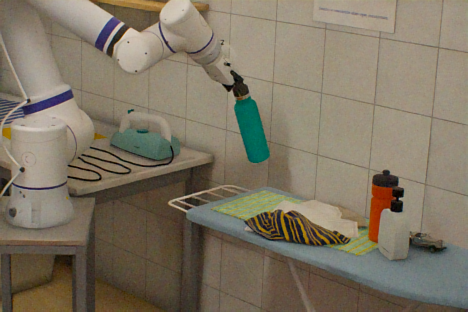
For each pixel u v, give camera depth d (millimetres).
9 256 2910
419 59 2666
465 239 2661
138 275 3712
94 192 2977
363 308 2959
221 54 2739
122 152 3282
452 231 2687
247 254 3274
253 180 3194
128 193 3087
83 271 2576
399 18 2688
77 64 3752
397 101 2742
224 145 3261
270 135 3107
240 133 3199
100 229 3832
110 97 3644
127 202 3682
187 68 3323
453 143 2636
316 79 2934
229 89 2882
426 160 2707
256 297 3280
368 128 2830
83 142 2797
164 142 3175
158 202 3554
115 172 3034
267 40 3045
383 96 2772
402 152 2760
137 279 3721
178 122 3402
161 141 3173
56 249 2555
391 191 2522
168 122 3439
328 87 2907
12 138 2609
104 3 3265
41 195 2620
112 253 3804
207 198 3365
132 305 3600
